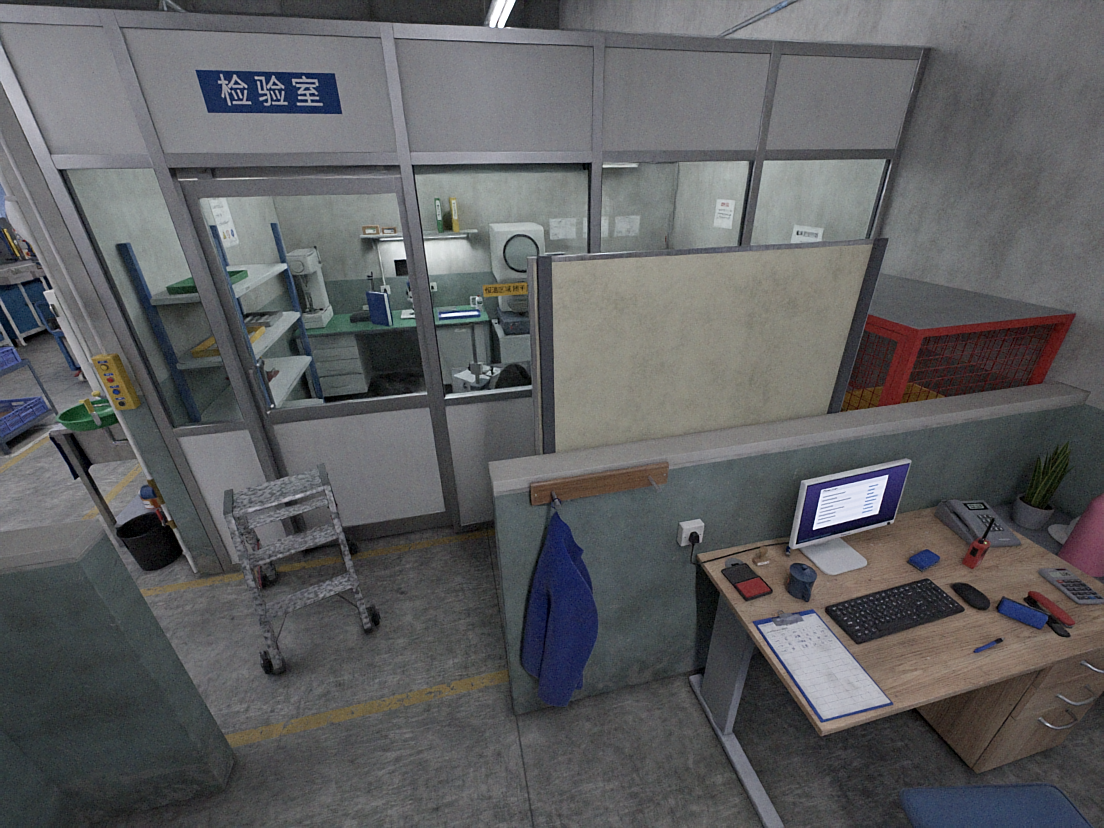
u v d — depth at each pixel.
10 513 3.243
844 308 1.625
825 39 2.976
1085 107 1.846
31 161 1.763
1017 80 2.046
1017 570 1.682
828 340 1.669
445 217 4.700
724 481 1.655
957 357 2.427
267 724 1.946
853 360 1.711
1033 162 2.025
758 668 2.130
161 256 2.484
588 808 1.668
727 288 1.484
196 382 2.670
